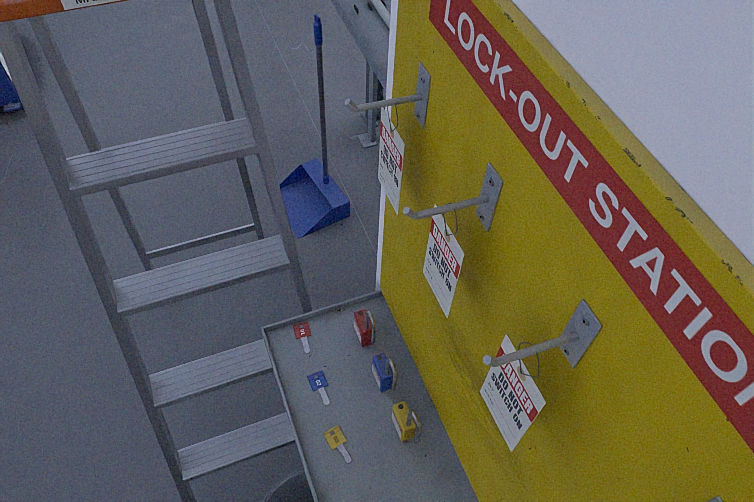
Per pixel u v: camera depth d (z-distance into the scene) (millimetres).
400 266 776
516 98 395
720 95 261
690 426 323
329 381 850
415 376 859
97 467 1721
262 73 2788
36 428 1782
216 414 1824
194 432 1789
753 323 264
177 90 2699
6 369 1889
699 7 259
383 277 879
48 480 1696
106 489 1686
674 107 288
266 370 1371
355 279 2128
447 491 767
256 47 2903
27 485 1686
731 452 300
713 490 320
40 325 1983
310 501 1601
